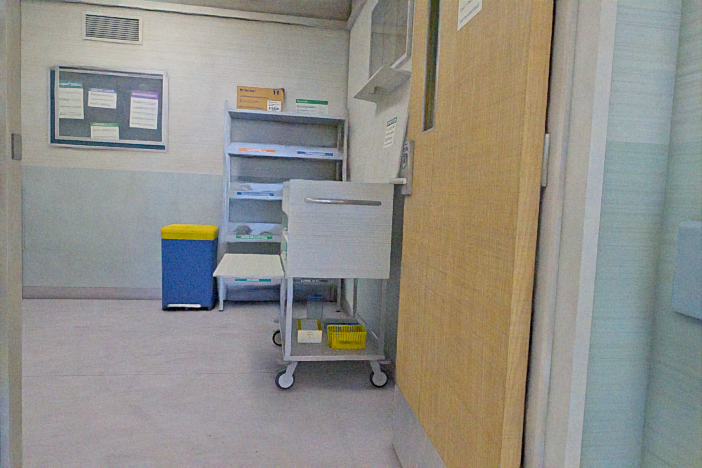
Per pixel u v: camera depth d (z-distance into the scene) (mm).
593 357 920
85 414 2155
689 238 804
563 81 934
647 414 940
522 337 1028
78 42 4108
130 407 2242
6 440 816
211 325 3636
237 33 4307
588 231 884
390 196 2493
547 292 964
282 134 4439
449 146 1429
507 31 1079
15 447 866
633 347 932
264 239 4072
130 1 4115
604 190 896
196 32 4252
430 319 1550
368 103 3574
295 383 2609
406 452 1769
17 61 830
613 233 906
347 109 4097
